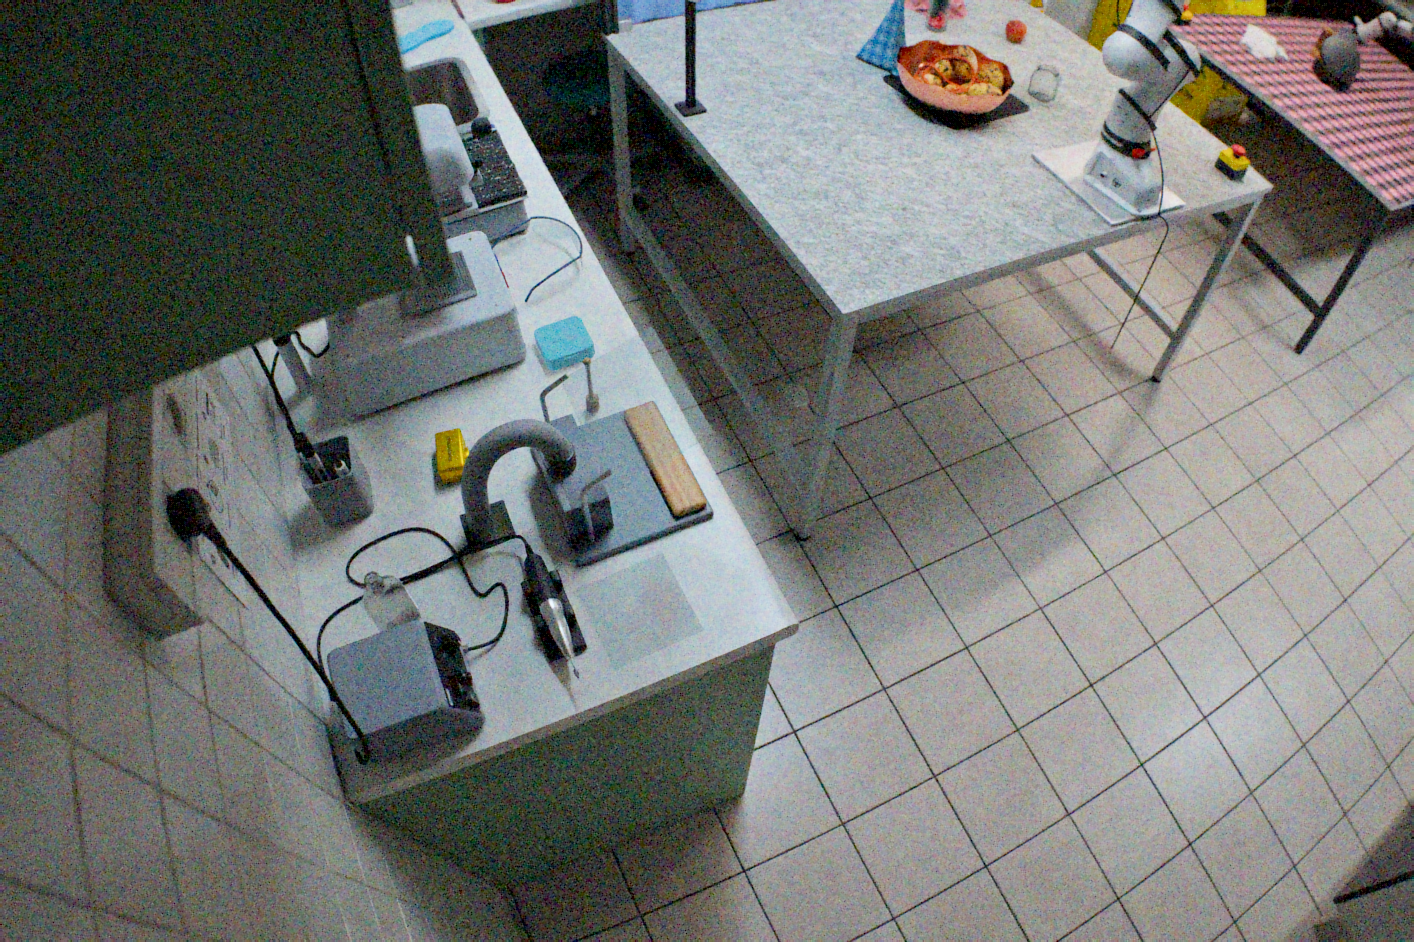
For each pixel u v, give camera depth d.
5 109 0.237
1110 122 1.640
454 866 1.312
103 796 0.396
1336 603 2.036
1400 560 2.115
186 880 0.452
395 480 1.174
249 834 0.594
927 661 1.971
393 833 1.042
